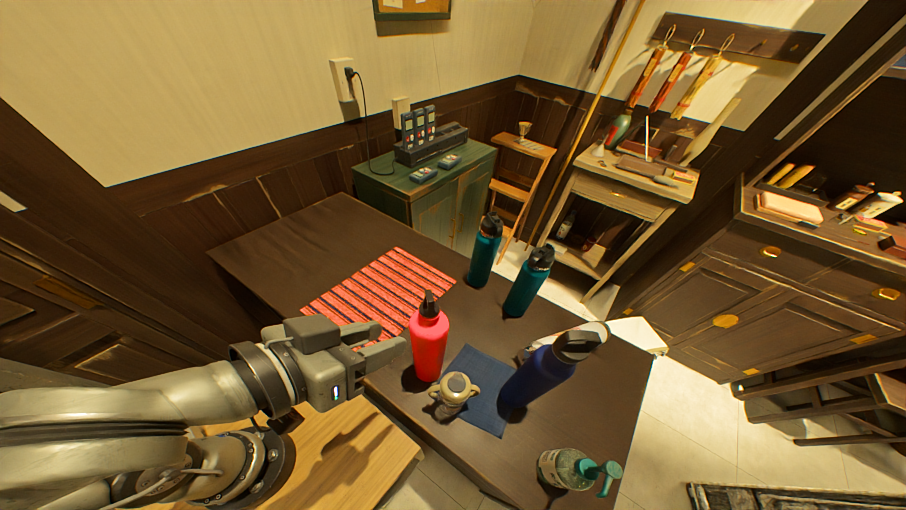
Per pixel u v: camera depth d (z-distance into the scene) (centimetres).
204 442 35.0
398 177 85.6
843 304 94.7
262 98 61.1
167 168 55.2
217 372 13.9
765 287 104.4
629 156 122.7
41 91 39.9
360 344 26.8
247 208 71.8
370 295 63.1
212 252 68.2
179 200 59.6
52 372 30.5
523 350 51.1
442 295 65.5
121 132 47.9
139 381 12.0
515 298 57.2
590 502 41.5
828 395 149.8
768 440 131.2
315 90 68.8
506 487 41.8
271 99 62.6
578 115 137.2
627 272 180.3
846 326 98.3
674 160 124.0
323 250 72.0
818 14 83.6
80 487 10.6
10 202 43.0
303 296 61.8
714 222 110.2
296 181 78.2
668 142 124.2
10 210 42.9
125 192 52.4
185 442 13.1
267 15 54.3
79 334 58.3
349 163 89.1
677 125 118.6
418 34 82.8
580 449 46.2
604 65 119.2
